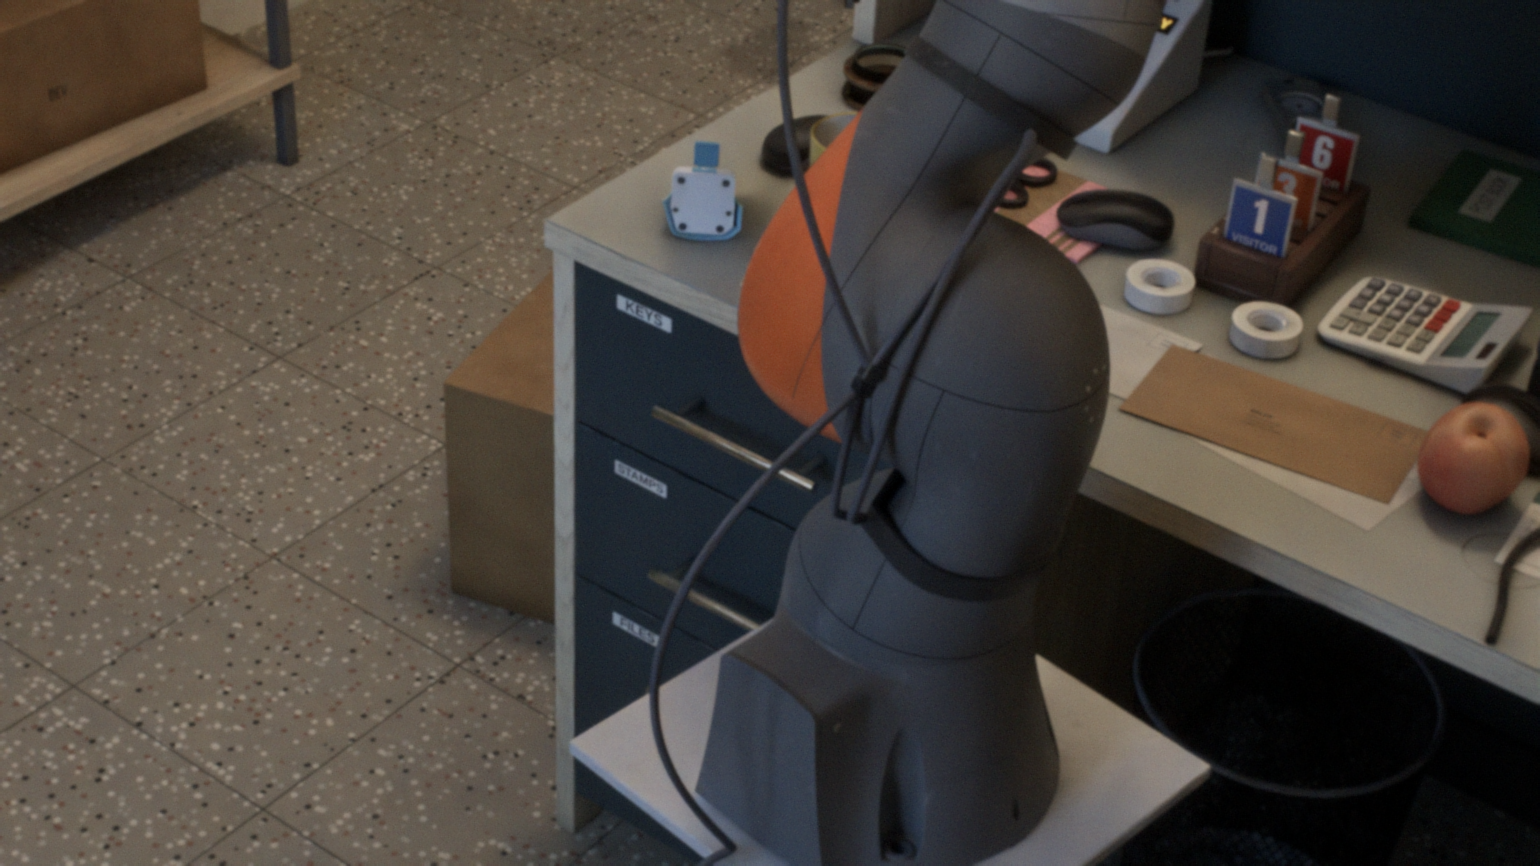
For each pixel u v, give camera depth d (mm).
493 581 2819
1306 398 1937
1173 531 1832
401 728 2670
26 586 2837
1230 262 2037
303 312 3326
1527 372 1984
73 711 2670
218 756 2623
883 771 1636
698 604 2175
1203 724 2729
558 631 2400
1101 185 2202
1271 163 1986
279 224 3508
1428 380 1969
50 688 2698
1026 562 1567
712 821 1634
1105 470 1851
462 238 3498
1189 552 2470
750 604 2198
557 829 2556
